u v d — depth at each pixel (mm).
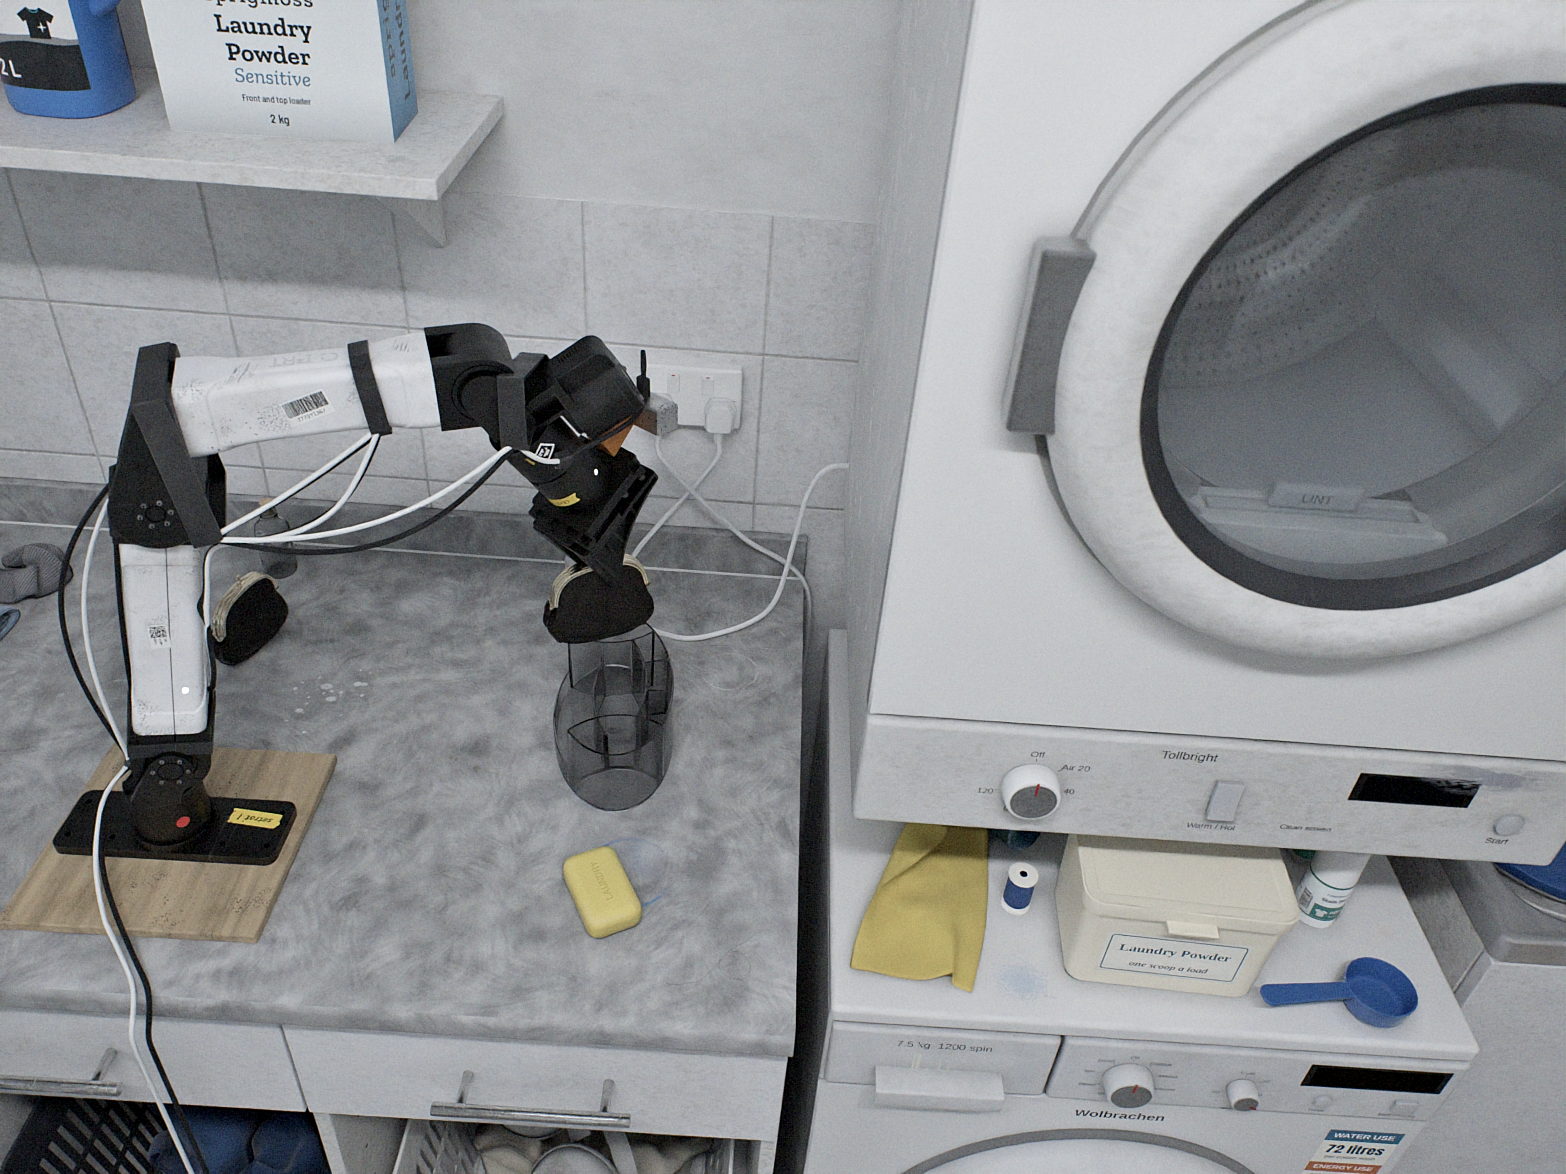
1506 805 970
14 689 1257
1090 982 1116
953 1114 1179
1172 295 678
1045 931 1159
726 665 1366
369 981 1008
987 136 669
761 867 1135
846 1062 1122
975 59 645
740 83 1169
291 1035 1052
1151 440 747
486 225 1259
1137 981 1106
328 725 1246
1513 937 1149
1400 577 812
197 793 1071
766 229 1253
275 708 1261
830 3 1124
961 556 842
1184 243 654
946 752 952
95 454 1442
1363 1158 1206
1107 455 735
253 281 1303
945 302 729
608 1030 996
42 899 1037
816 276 1282
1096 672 903
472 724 1262
